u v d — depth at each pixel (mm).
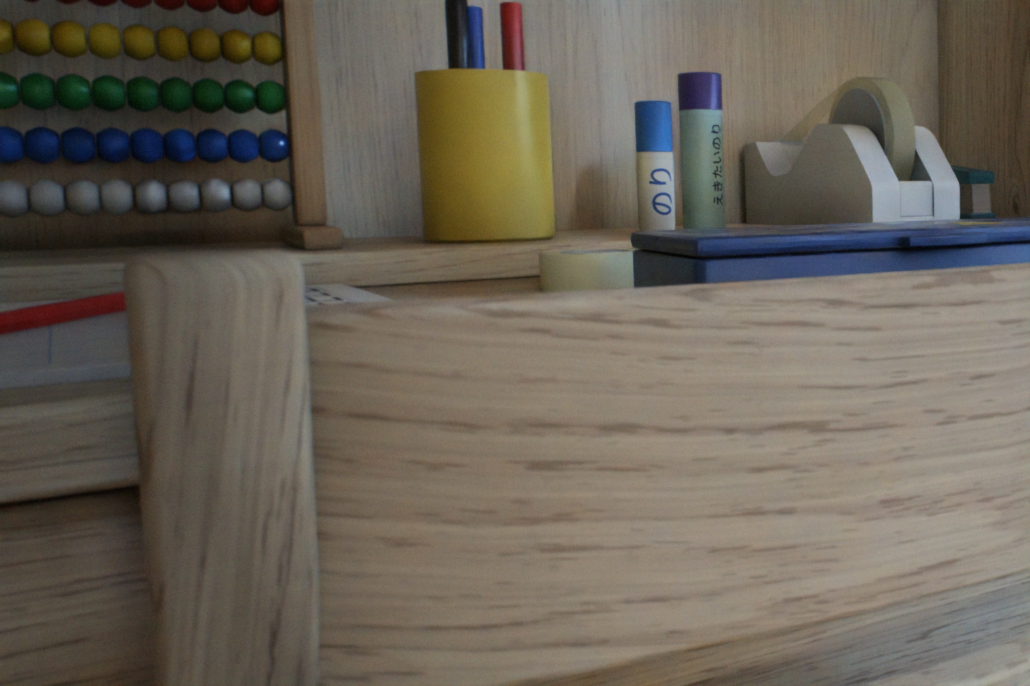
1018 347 324
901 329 302
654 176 766
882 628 475
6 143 598
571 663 266
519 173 709
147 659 329
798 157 878
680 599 276
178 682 229
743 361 280
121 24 717
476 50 738
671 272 495
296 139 672
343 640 246
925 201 823
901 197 811
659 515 273
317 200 680
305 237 643
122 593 325
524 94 710
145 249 683
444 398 250
